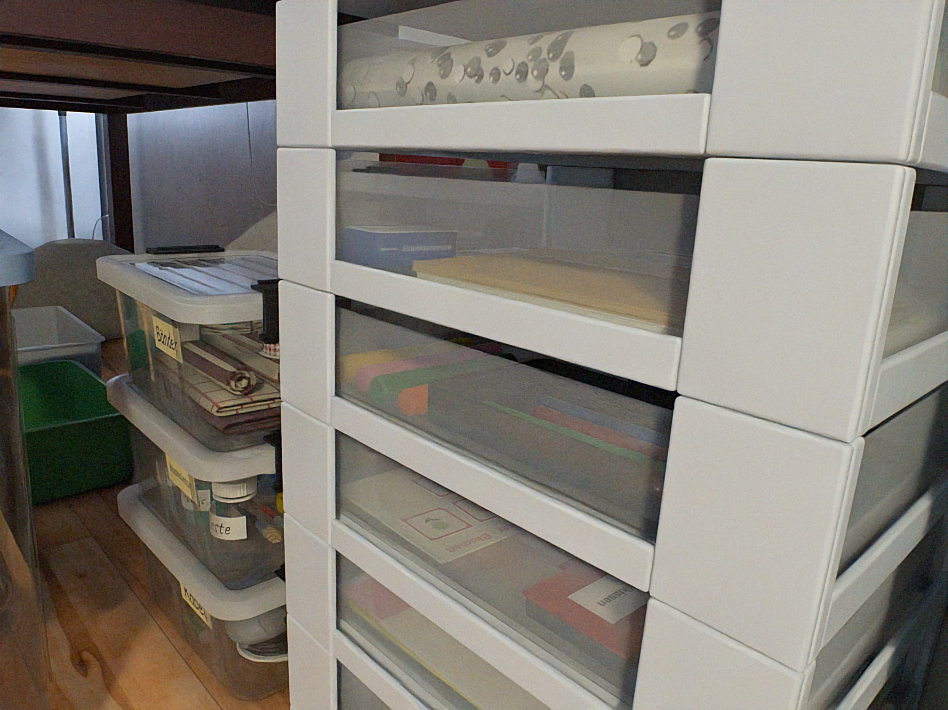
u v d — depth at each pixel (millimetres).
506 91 320
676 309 283
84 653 711
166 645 733
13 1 724
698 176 524
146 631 753
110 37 796
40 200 2381
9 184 2306
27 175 2337
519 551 572
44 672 679
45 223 2407
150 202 2192
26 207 2356
